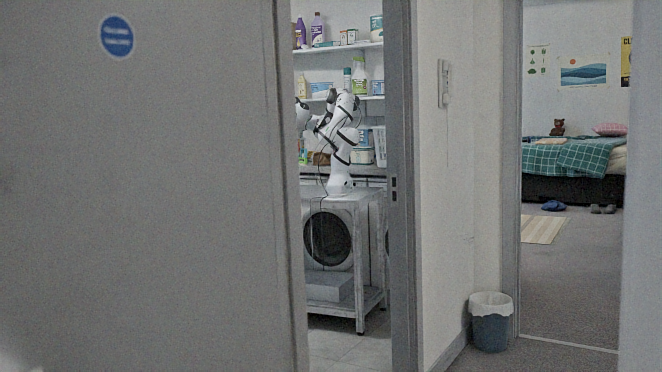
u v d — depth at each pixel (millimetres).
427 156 2539
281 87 1559
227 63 1238
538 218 5967
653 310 992
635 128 975
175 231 1130
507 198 3047
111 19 980
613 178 6236
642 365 1016
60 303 923
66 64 913
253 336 1359
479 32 2998
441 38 2621
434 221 2651
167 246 1114
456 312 2990
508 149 3003
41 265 892
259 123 1342
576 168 6299
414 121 2357
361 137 4114
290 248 1632
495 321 2958
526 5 7218
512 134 2980
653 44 929
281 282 1516
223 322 1265
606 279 4049
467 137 3014
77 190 940
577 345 3039
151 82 1061
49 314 907
